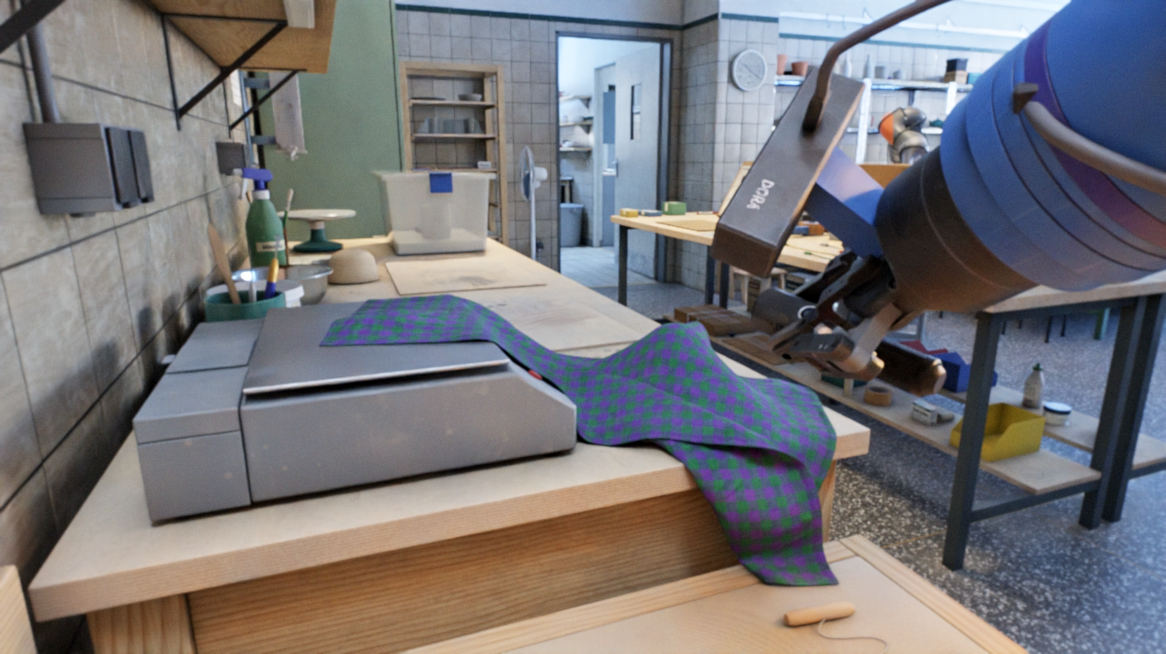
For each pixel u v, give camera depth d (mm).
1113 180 208
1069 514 2190
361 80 2717
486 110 5071
